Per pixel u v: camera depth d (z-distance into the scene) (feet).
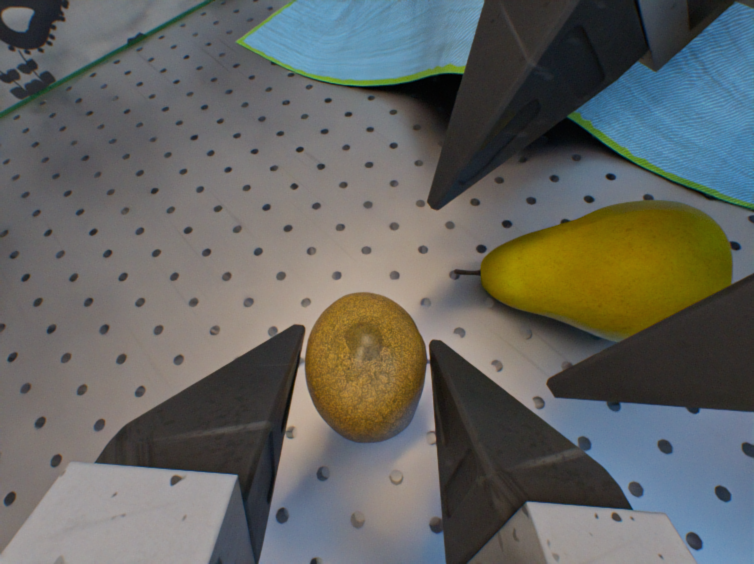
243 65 0.971
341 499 0.502
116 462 0.178
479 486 0.210
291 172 0.783
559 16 0.211
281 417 0.260
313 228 0.711
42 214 0.795
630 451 0.496
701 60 0.614
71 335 0.655
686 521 0.457
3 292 0.711
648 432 0.504
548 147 0.749
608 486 0.204
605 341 0.564
